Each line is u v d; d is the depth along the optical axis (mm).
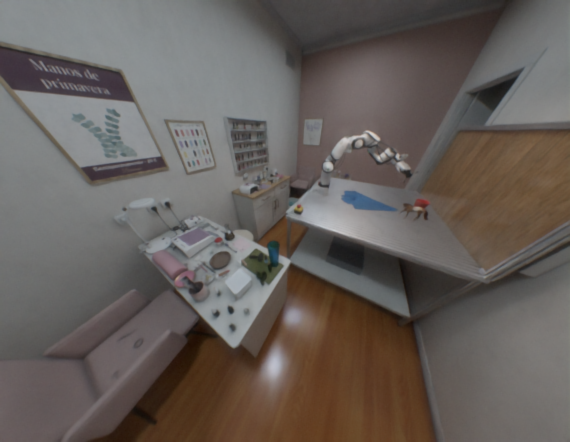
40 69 554
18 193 592
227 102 1358
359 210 1235
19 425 391
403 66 1740
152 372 637
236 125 1506
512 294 624
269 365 967
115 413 525
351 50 1903
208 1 980
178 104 1021
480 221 786
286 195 2451
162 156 1020
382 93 1970
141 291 1160
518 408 493
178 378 903
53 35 558
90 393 587
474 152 978
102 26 652
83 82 652
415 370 935
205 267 880
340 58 2002
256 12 1325
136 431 725
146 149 935
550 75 731
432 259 761
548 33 799
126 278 1042
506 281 662
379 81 1923
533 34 892
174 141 1059
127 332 791
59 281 760
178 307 921
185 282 657
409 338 1091
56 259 732
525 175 633
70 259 776
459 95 1582
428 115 1848
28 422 407
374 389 866
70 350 654
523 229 582
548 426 422
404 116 1975
